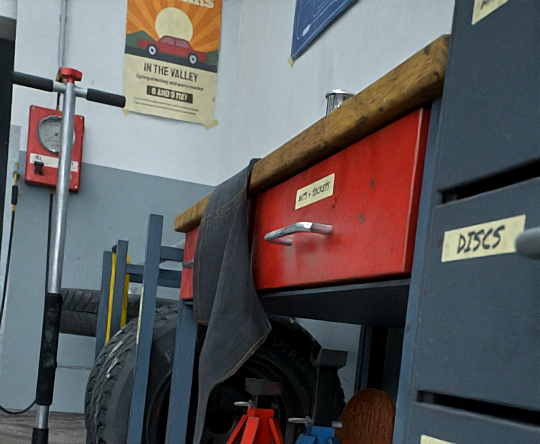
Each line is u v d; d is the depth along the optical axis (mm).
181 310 1749
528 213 458
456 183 538
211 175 3755
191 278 1634
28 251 3524
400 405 709
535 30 471
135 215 3657
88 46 3550
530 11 478
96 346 2807
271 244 1111
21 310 3531
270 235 981
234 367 1090
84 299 2934
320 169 946
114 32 3580
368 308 1168
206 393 1083
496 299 479
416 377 565
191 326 1757
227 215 1255
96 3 3550
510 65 491
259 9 3438
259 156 3241
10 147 3474
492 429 471
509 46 495
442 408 531
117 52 3589
